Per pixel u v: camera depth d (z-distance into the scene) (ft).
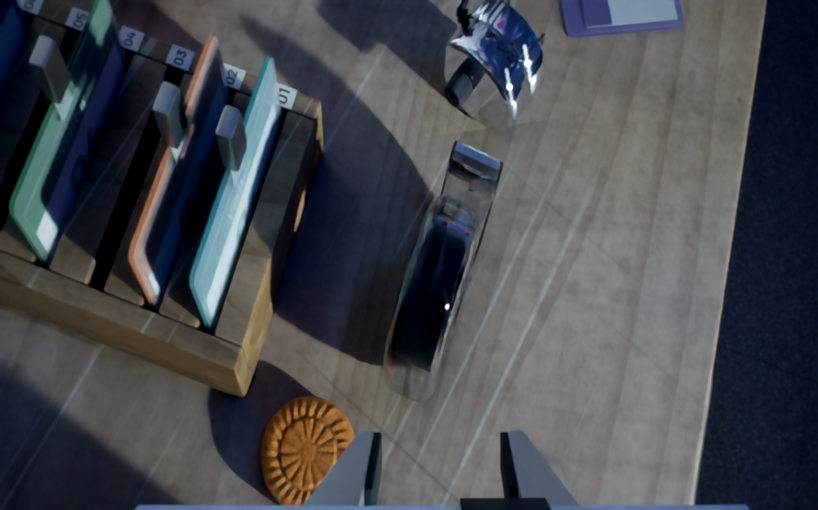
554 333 1.536
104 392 1.465
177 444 1.446
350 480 0.675
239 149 1.251
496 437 1.477
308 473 1.398
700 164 1.649
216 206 1.285
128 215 1.482
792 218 5.039
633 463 1.477
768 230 5.009
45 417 1.447
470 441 1.473
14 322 1.491
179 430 1.453
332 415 1.429
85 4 1.680
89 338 1.490
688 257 1.592
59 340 1.486
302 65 1.665
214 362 1.356
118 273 1.387
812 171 5.136
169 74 1.511
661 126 1.668
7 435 1.435
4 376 1.463
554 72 1.690
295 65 1.665
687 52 1.719
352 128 1.632
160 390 1.471
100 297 1.374
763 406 4.702
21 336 1.485
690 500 1.465
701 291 1.574
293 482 1.394
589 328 1.542
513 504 0.467
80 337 1.490
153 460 1.436
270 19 1.691
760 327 4.833
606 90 1.685
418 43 1.693
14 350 1.477
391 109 1.648
